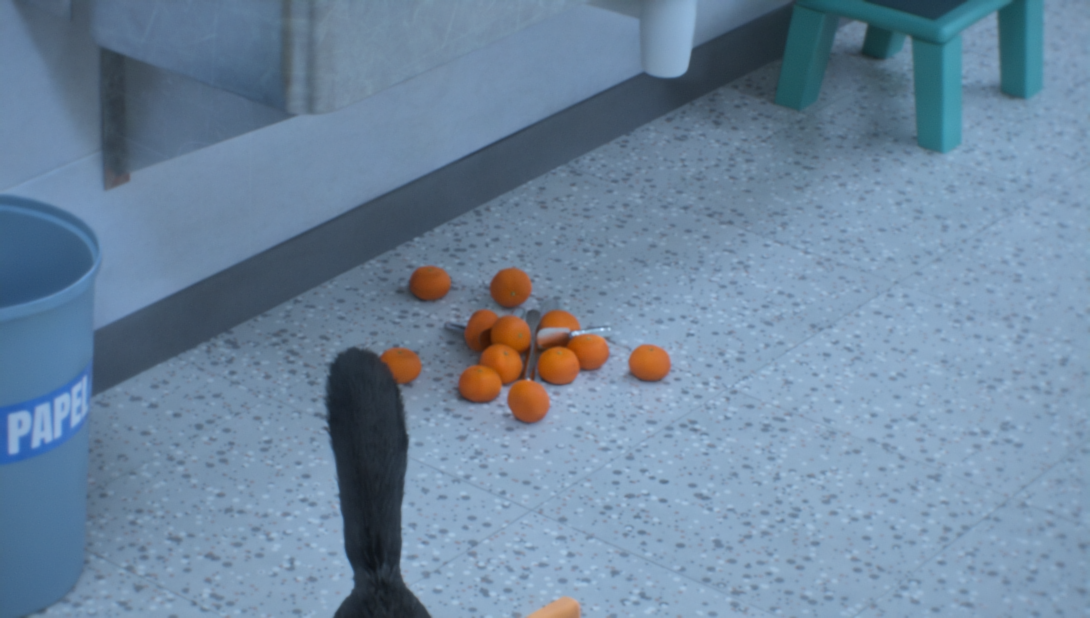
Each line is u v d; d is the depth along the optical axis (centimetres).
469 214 421.0
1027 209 431.1
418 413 369.6
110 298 368.3
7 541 319.1
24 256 330.4
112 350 369.7
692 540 346.0
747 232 420.0
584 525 347.9
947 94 444.2
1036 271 413.2
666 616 331.5
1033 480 362.1
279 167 386.8
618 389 377.5
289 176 389.0
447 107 412.1
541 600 333.2
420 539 343.5
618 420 370.4
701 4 456.4
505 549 342.4
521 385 366.3
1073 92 470.8
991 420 374.8
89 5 331.4
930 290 406.4
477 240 413.7
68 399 317.0
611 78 442.8
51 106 349.3
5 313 305.0
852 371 384.7
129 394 370.5
